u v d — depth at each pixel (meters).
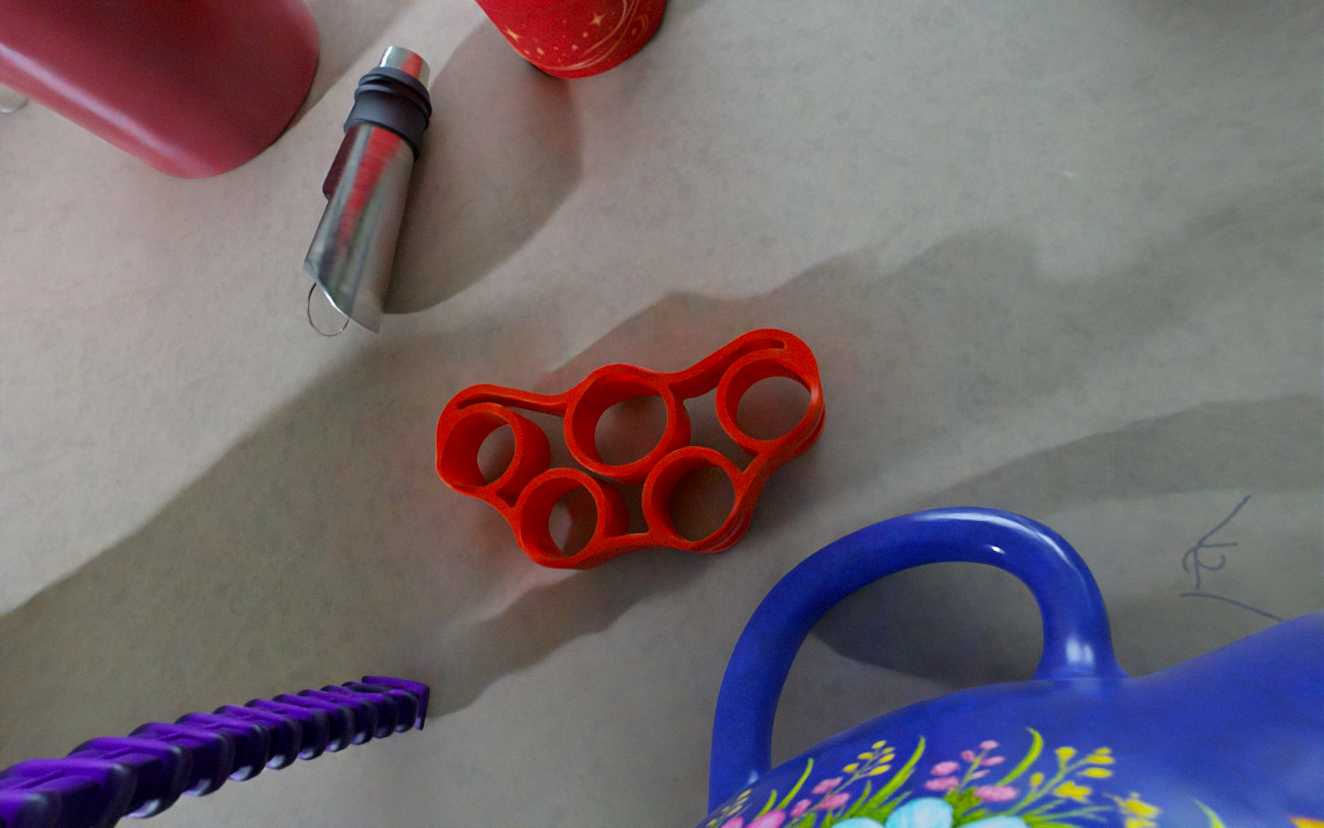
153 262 0.239
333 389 0.206
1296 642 0.087
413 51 0.230
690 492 0.170
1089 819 0.070
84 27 0.192
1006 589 0.147
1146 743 0.077
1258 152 0.155
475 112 0.217
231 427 0.213
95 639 0.208
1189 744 0.077
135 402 0.227
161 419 0.222
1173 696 0.086
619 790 0.159
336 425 0.203
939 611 0.150
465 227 0.207
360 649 0.184
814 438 0.158
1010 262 0.163
